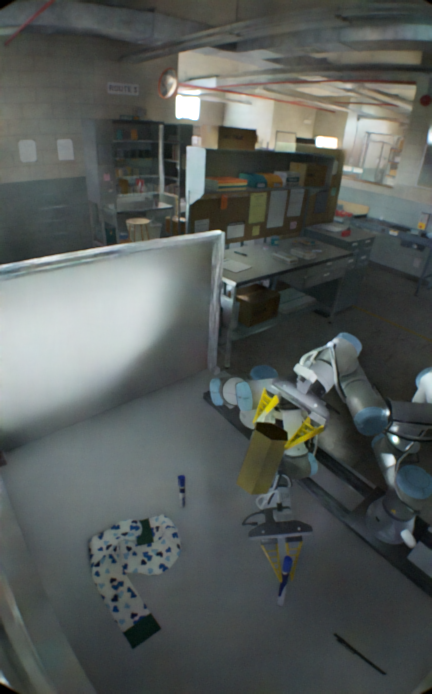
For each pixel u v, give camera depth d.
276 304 3.482
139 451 1.123
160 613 0.726
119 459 1.090
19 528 0.852
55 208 4.873
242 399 0.858
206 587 0.783
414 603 0.753
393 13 1.904
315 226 3.831
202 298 1.320
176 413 1.283
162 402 1.329
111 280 1.046
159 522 0.910
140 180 5.325
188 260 1.195
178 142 4.847
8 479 0.989
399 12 1.868
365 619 0.726
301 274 3.216
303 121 11.016
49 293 0.943
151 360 1.302
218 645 0.676
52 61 3.914
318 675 0.626
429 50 3.206
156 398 1.347
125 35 3.874
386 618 0.726
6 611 0.231
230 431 1.223
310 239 3.675
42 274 0.907
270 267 2.933
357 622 0.721
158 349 1.298
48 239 5.016
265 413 0.729
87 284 1.003
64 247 5.227
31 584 0.594
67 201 4.935
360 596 0.773
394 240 5.409
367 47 3.623
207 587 0.783
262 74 4.972
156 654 0.652
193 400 1.350
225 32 3.063
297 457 0.889
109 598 0.741
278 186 3.006
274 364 3.185
